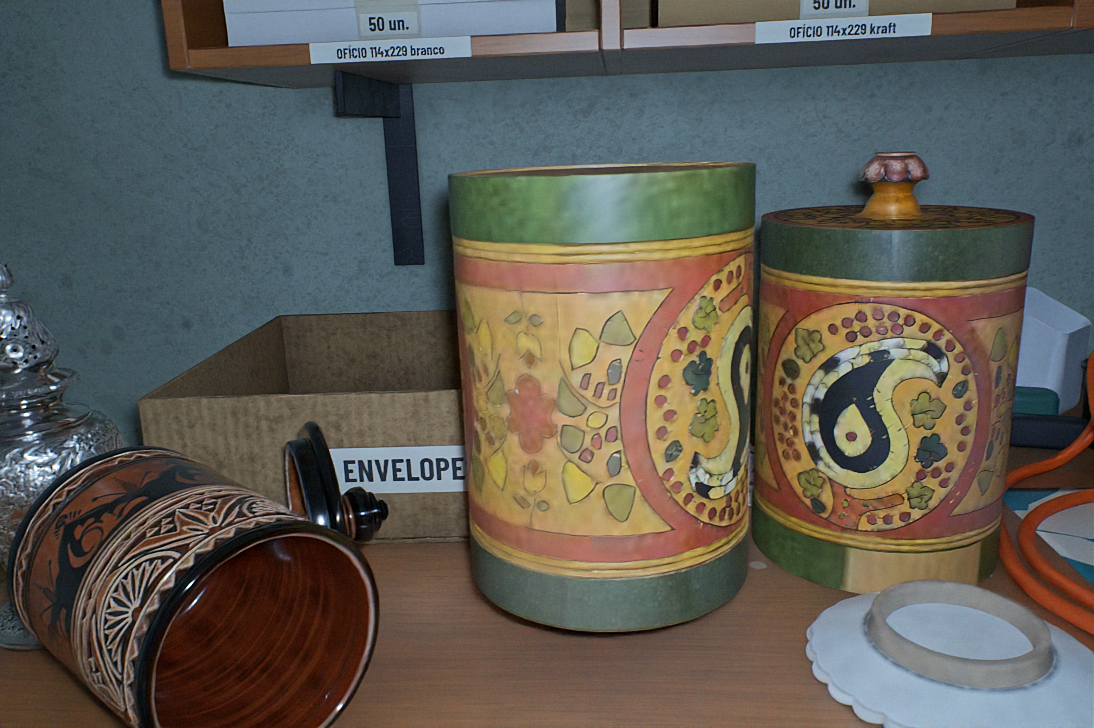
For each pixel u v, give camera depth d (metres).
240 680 0.413
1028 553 0.505
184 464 0.419
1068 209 0.819
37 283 0.915
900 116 0.810
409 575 0.522
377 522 0.470
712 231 0.360
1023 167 0.812
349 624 0.397
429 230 0.870
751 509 0.596
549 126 0.836
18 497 0.432
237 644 0.435
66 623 0.360
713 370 0.376
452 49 0.596
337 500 0.421
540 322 0.362
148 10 0.839
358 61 0.603
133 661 0.323
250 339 0.724
